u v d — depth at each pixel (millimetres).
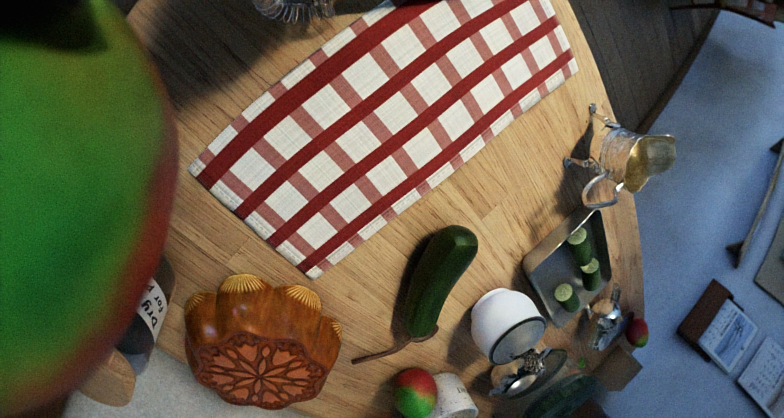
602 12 1136
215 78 214
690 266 908
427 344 410
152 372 272
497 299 368
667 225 1096
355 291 336
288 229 281
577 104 315
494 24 251
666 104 1425
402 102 262
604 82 1304
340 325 350
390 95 257
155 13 174
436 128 280
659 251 1066
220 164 240
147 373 264
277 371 282
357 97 250
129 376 150
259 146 244
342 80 241
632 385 826
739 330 579
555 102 306
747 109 914
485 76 271
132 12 166
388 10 226
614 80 1317
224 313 258
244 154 243
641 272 550
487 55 263
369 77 246
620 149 269
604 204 267
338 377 395
